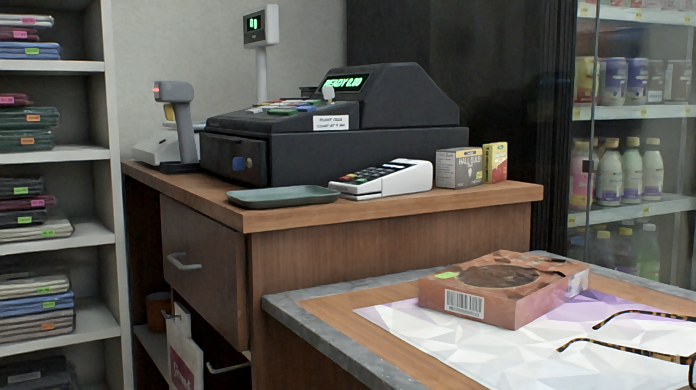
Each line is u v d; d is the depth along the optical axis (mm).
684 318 744
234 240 961
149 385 1900
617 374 681
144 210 1828
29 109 1429
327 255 1016
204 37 1886
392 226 1070
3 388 1495
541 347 756
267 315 978
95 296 1802
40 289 1470
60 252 1761
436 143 1254
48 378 1548
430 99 1244
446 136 1264
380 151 1193
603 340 776
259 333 975
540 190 1206
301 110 1156
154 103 1840
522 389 648
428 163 1127
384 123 1199
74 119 1735
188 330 1255
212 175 1398
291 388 1015
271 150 1088
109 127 1488
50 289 1483
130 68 1796
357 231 1038
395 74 1197
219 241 1026
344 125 1156
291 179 1112
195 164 1428
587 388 649
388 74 1190
